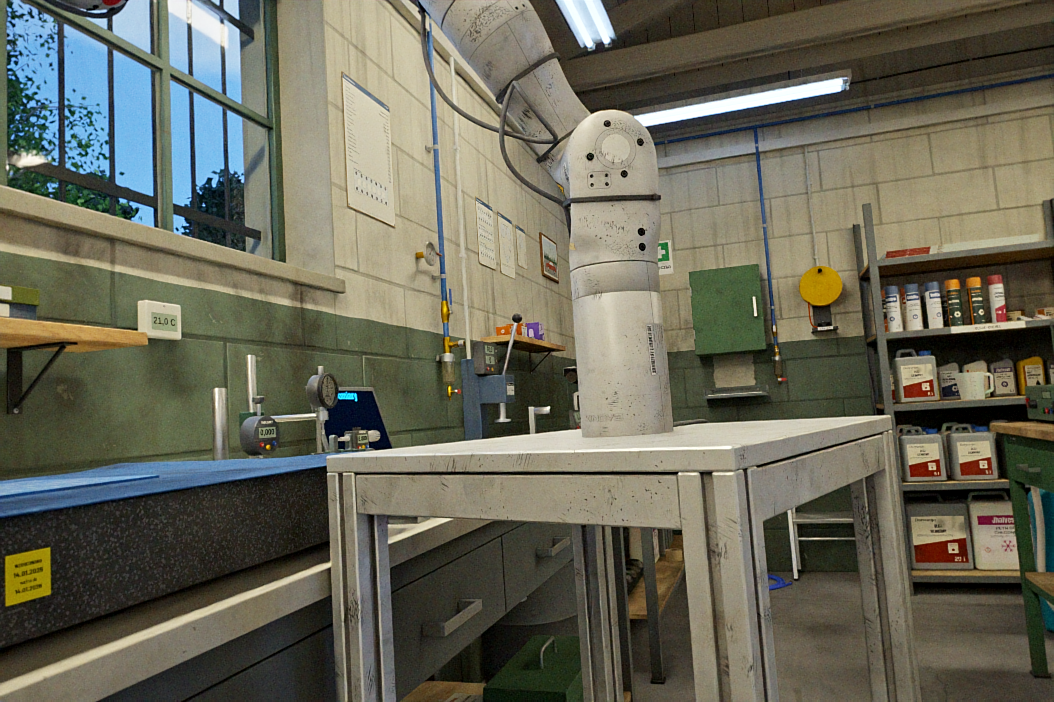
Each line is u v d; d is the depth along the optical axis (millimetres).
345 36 2318
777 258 4477
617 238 732
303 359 1955
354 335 2209
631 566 3384
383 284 2410
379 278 2389
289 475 728
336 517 697
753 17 4663
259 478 686
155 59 1766
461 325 3006
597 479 524
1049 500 2969
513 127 3877
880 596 780
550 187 4552
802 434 569
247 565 660
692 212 4654
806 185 4450
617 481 514
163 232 1501
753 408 4465
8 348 1167
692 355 4599
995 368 3926
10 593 456
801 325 4410
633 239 734
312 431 1964
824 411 4340
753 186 4550
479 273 3255
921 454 3739
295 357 1922
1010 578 3557
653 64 4384
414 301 2615
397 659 877
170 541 579
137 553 548
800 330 4410
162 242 1496
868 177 4349
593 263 737
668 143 4730
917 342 4212
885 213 4307
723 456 465
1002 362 3921
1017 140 4122
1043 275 4041
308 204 2172
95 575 513
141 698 528
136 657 492
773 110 4538
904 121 4270
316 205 2163
